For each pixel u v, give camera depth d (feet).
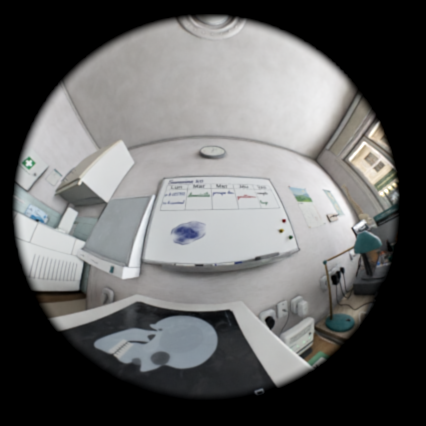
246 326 0.336
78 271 0.682
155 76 1.333
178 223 1.547
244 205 1.744
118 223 1.327
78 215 1.585
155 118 2.872
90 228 1.376
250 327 0.317
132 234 1.218
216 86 1.942
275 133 3.384
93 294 0.675
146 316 0.387
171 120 3.095
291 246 1.268
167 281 1.082
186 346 0.194
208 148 2.987
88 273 0.856
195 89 2.039
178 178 2.156
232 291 1.017
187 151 3.042
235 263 1.132
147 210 1.553
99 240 1.068
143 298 0.680
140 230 1.310
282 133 3.281
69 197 1.348
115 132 2.825
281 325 0.583
